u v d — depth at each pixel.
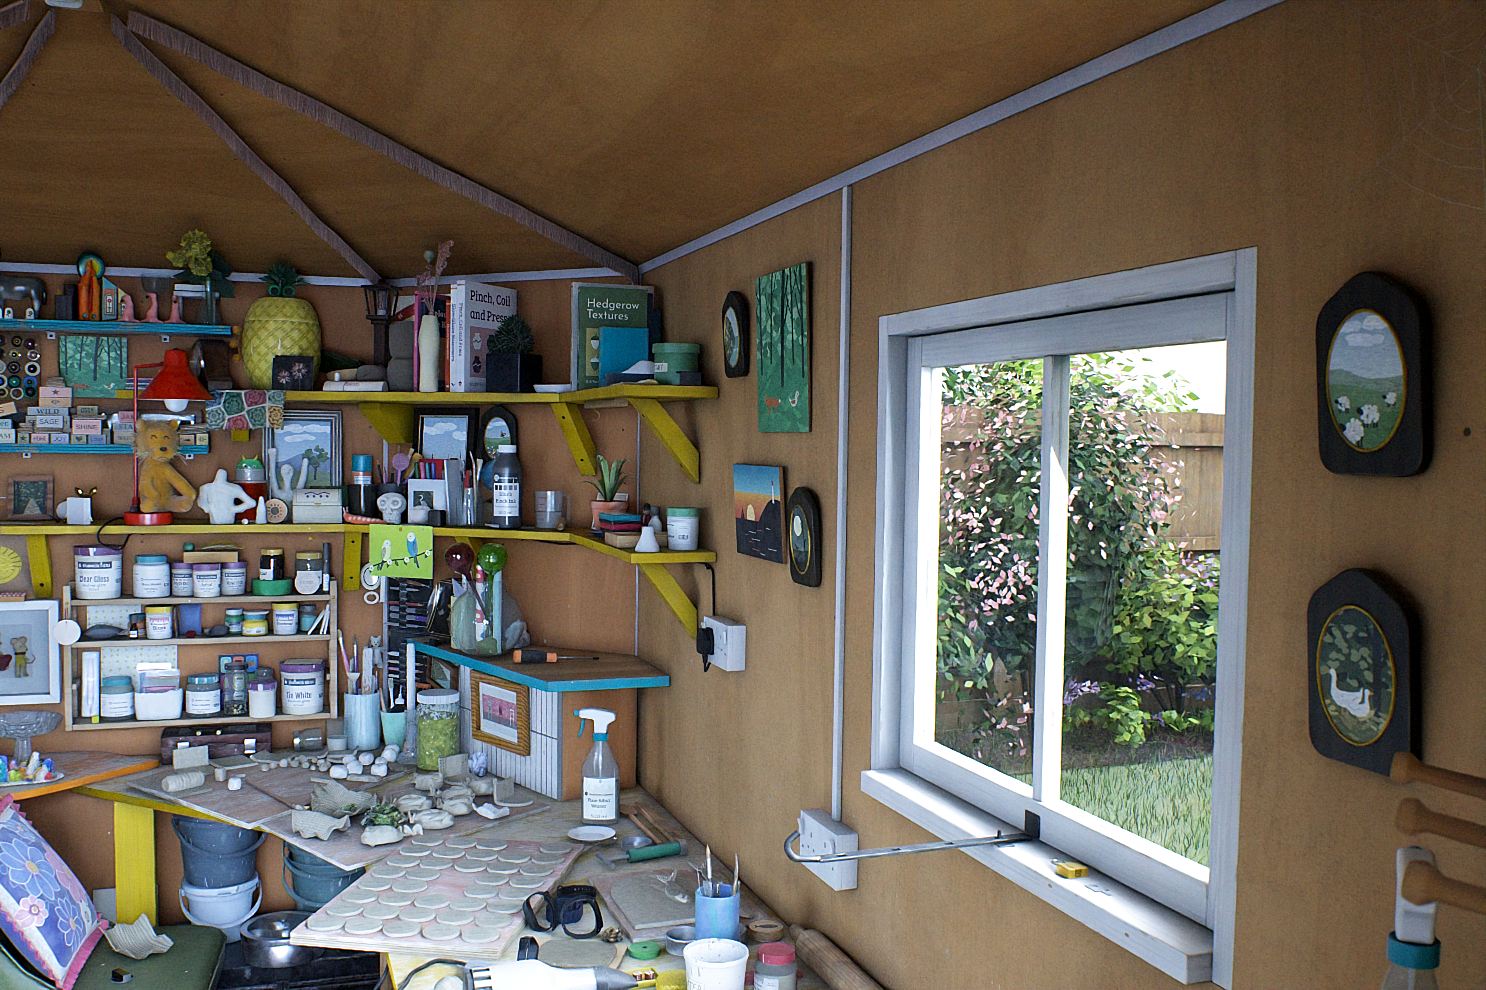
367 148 2.745
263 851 3.499
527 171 2.627
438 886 2.385
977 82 1.571
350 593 3.548
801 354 2.198
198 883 3.239
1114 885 1.433
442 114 2.401
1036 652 1.603
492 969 1.854
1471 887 0.581
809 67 1.681
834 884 2.004
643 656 3.173
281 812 2.856
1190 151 1.275
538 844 2.646
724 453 2.604
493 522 3.218
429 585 3.497
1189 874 1.326
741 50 1.693
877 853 1.522
